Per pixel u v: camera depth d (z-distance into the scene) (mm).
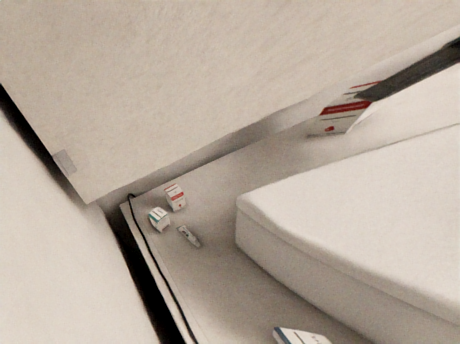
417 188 400
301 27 288
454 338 386
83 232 414
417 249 375
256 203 443
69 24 234
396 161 419
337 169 431
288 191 435
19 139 315
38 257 205
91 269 349
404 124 619
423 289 361
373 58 332
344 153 621
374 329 457
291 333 462
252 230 484
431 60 535
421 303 368
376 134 623
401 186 405
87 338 222
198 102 315
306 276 458
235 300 554
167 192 666
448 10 319
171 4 243
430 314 382
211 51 277
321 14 286
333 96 697
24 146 322
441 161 409
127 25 244
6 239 170
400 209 394
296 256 436
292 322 517
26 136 356
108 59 260
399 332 430
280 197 434
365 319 450
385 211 395
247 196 453
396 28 317
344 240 389
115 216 920
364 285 399
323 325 508
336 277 413
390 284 370
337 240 391
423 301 364
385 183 409
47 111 291
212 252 614
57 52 248
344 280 408
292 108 695
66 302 215
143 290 896
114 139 335
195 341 546
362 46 319
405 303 387
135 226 746
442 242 374
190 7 248
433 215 386
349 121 619
